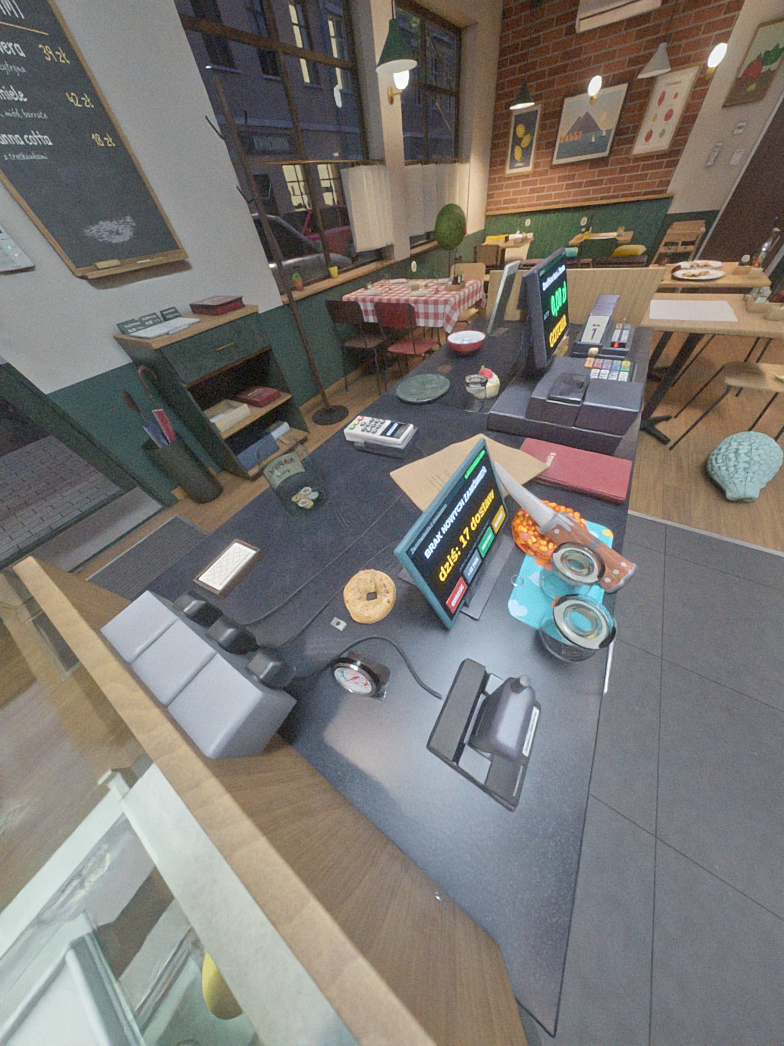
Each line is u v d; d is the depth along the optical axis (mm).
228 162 1689
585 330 891
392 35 1662
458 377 927
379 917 168
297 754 317
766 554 1388
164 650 255
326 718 344
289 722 345
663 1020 663
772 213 3318
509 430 681
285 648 404
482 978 179
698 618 1227
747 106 2924
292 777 258
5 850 958
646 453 1949
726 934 728
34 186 1189
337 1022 149
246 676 241
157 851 196
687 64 2919
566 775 292
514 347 1047
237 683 231
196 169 1585
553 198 4012
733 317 1462
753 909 748
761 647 1134
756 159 3143
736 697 1039
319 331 2625
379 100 2360
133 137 1367
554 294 642
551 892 245
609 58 3111
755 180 3230
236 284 1937
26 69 1094
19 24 1055
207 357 1584
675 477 1778
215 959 165
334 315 2458
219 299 1666
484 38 3138
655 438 2044
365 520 551
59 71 1150
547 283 596
